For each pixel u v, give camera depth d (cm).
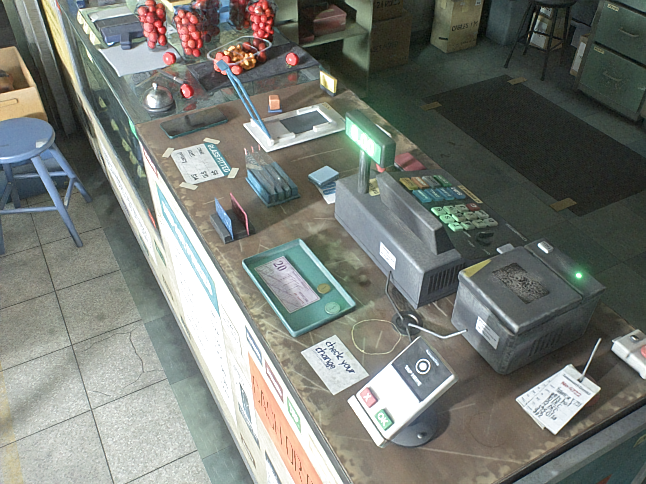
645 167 304.4
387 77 374.5
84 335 222.5
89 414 198.4
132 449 189.4
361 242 121.0
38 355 215.7
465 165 305.2
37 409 199.7
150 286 241.0
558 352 103.5
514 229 121.3
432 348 86.1
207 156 145.9
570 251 258.7
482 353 101.4
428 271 104.1
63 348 218.1
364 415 86.6
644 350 99.7
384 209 115.7
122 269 247.9
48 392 204.5
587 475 101.9
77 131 319.6
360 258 120.1
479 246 112.5
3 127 242.8
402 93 359.7
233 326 128.3
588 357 102.8
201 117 157.4
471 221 119.7
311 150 148.4
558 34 398.0
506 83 369.2
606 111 345.7
